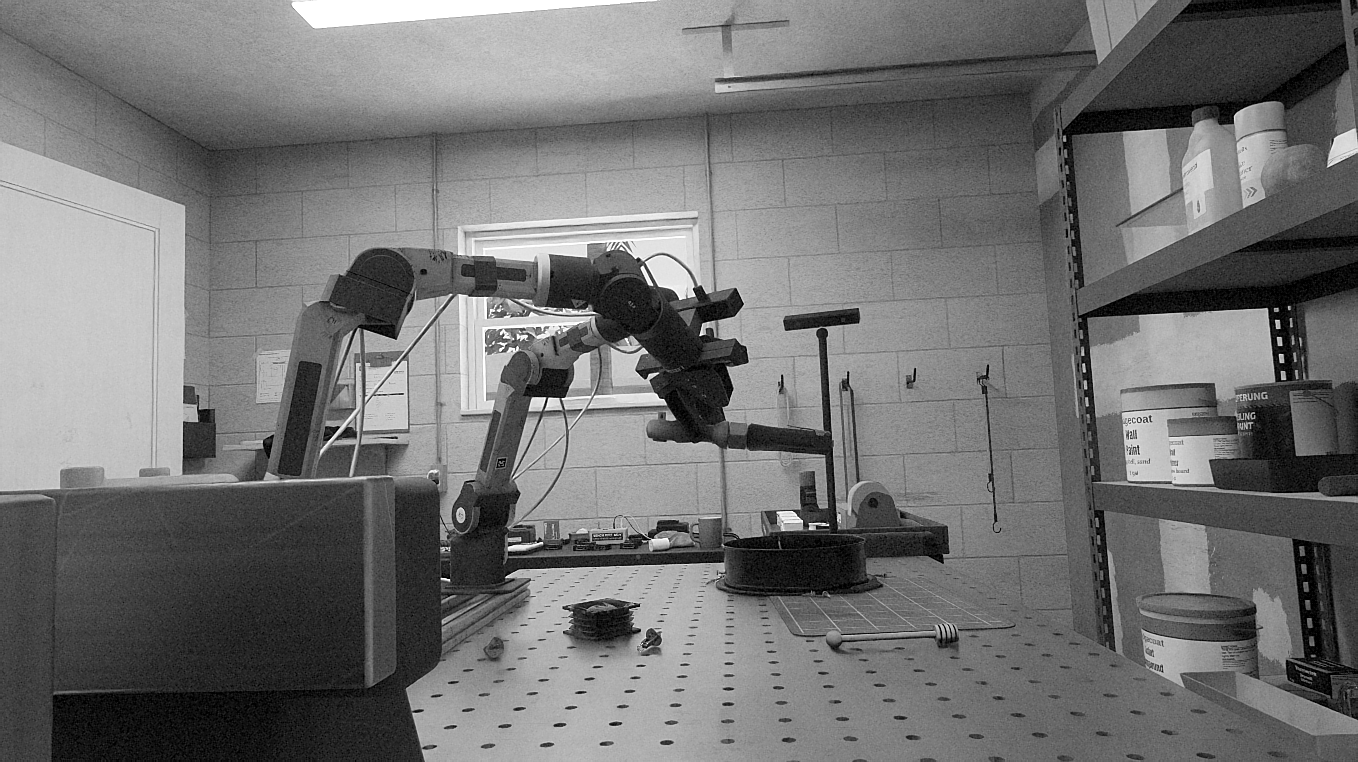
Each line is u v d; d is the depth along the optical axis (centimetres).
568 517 316.9
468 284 81.9
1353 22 95.3
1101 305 164.1
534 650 102.8
